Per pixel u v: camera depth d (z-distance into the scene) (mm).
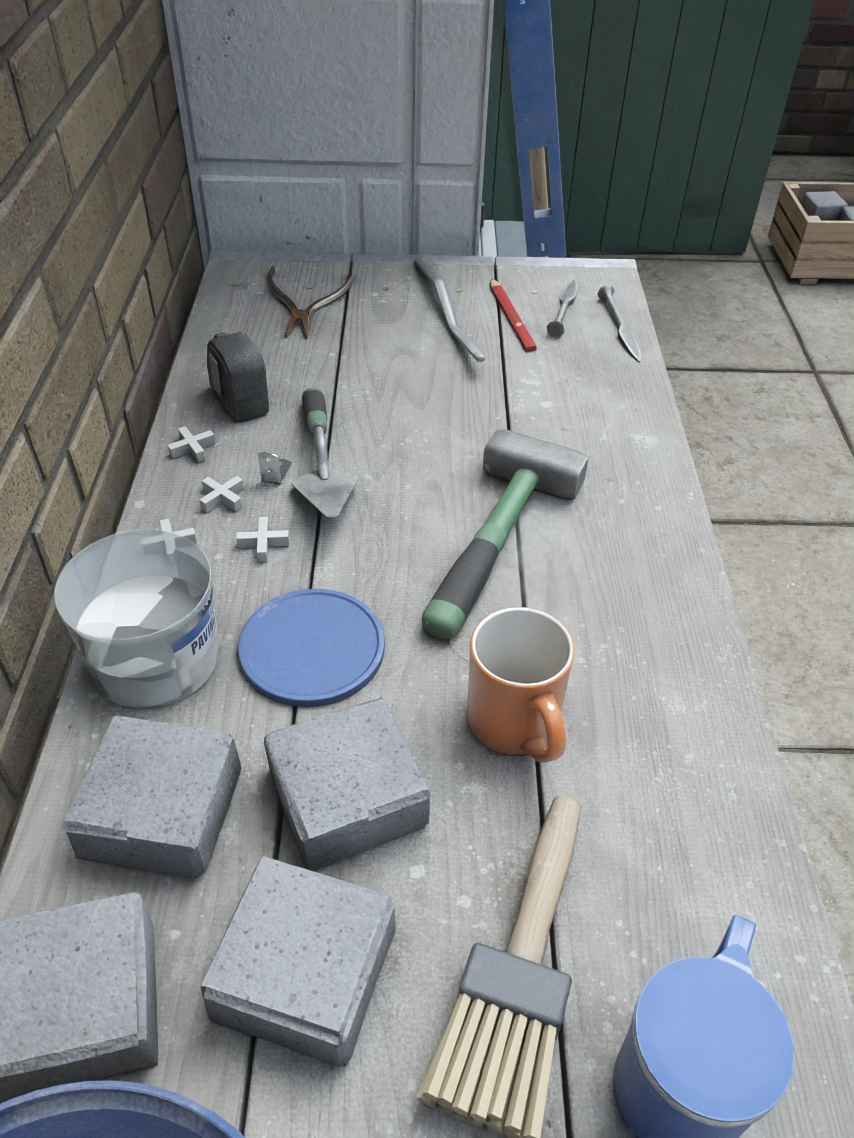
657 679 836
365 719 741
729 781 766
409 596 899
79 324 910
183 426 1073
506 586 910
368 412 1097
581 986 651
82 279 917
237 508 974
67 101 879
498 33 2568
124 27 1040
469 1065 588
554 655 773
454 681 830
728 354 2649
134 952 611
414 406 1107
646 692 826
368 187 1322
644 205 2920
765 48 2613
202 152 1290
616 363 1177
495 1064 588
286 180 1318
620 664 847
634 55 2617
